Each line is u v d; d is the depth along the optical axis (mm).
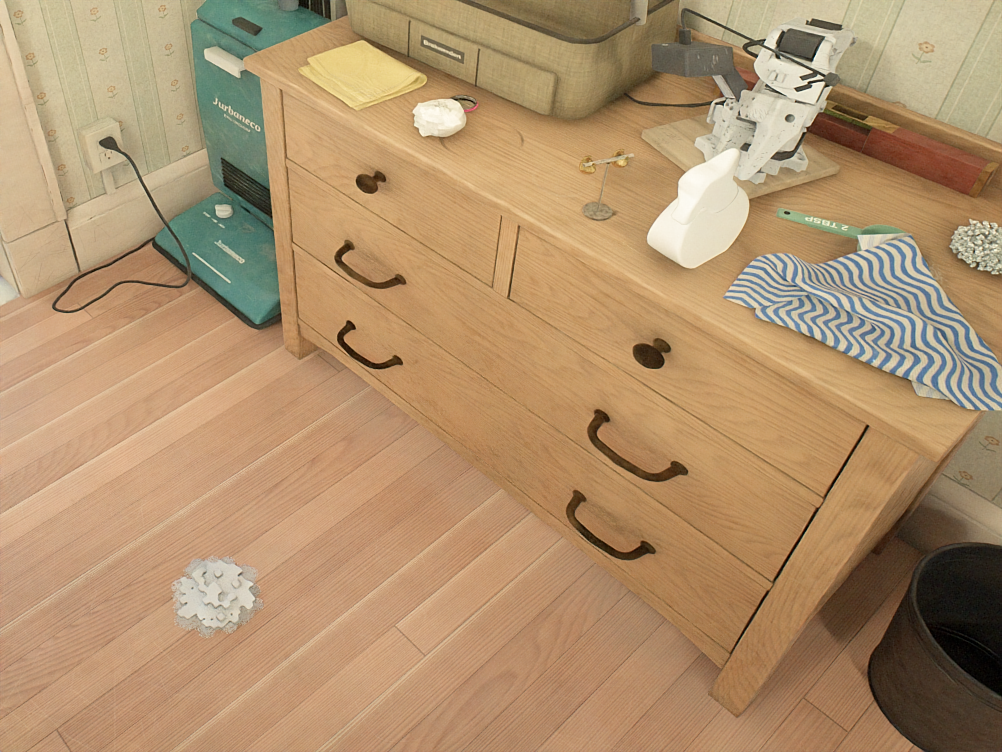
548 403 1285
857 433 919
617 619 1419
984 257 1001
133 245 2124
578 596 1449
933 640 1150
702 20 1350
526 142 1221
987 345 916
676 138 1196
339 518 1568
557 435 1303
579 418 1248
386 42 1391
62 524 1577
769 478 1038
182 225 2069
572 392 1232
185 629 1427
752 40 968
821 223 1042
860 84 1223
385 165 1304
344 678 1365
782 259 993
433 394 1512
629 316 1081
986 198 1102
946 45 1123
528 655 1381
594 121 1253
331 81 1349
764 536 1089
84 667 1390
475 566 1493
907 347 916
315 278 1627
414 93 1322
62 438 1715
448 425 1524
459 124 1215
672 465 1142
